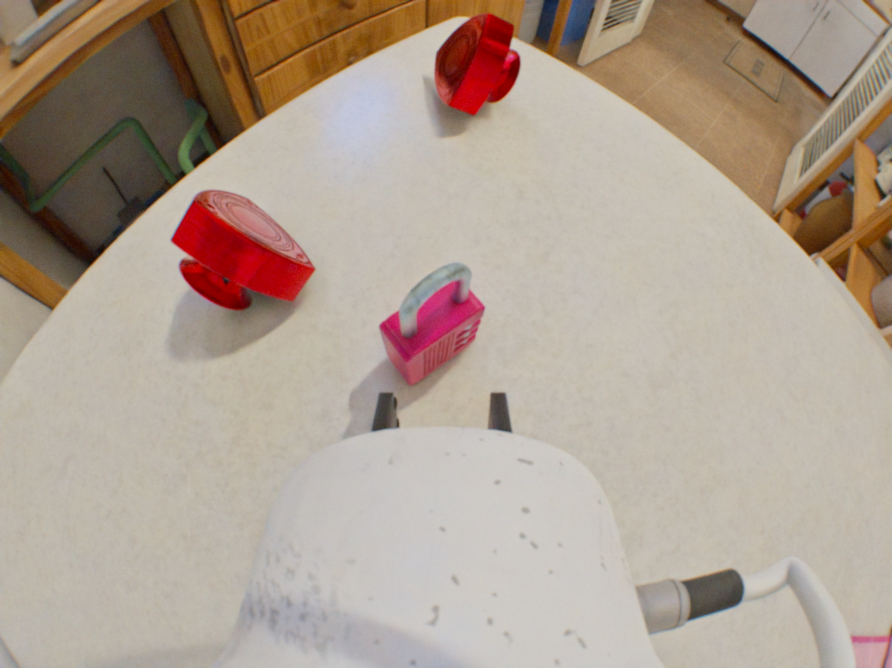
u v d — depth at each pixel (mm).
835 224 937
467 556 52
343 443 77
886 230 522
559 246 184
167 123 964
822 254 747
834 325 184
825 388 169
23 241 595
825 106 1861
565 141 210
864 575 130
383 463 68
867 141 1079
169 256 172
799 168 1271
